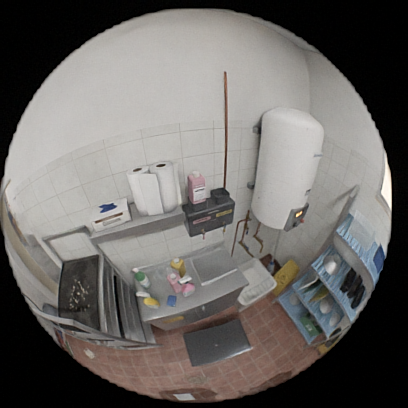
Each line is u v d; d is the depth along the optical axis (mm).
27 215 497
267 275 1674
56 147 465
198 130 744
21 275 542
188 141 761
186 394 512
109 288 839
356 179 677
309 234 1354
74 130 478
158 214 724
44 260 1948
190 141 765
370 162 463
